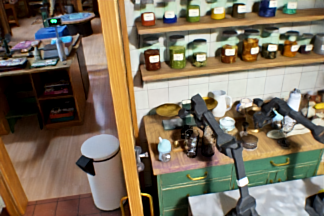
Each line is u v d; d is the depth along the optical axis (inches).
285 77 83.60
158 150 62.33
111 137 90.26
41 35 171.35
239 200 51.05
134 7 66.84
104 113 150.20
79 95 142.01
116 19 25.67
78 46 150.72
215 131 52.71
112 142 87.82
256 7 71.49
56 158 119.73
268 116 60.05
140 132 85.08
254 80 82.38
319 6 73.95
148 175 94.26
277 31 69.05
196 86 80.29
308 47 73.16
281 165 68.65
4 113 135.55
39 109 138.07
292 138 68.44
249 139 65.36
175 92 80.18
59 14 393.73
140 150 38.61
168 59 74.87
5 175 85.08
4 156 85.69
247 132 70.96
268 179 70.41
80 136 132.99
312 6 73.65
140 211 38.95
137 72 75.30
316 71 84.32
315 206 55.28
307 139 67.76
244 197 50.87
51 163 117.03
